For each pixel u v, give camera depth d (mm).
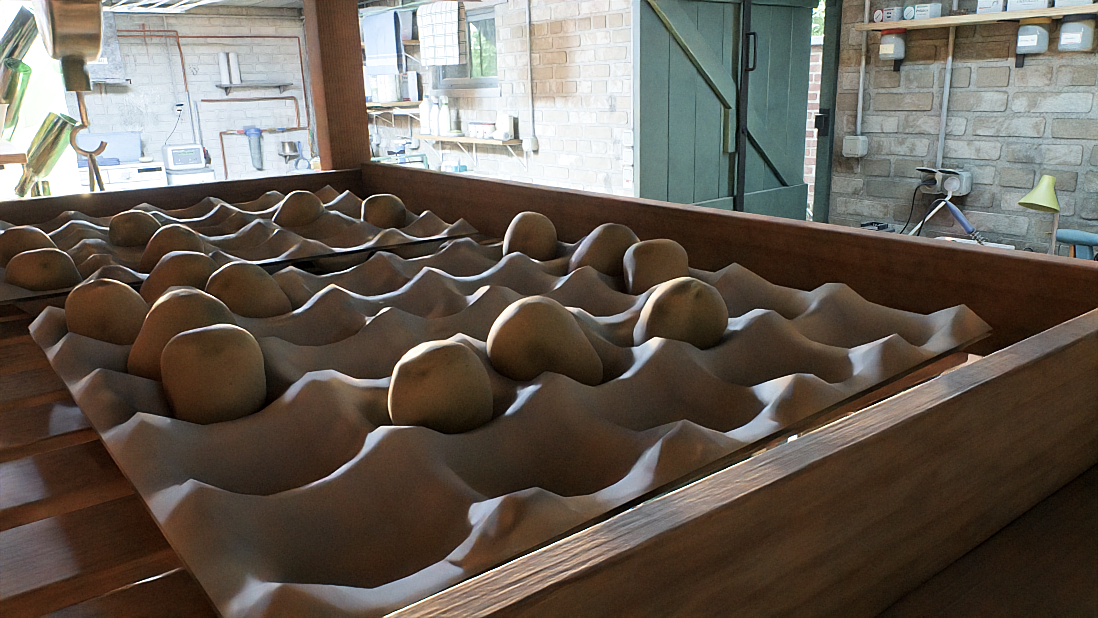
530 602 128
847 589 188
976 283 336
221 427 243
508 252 474
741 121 2607
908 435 190
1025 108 2382
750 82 2673
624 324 341
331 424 246
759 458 173
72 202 685
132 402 268
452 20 3818
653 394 272
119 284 345
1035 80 2346
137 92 6234
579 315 326
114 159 5678
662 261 390
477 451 230
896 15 2515
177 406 258
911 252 357
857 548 187
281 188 787
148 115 6308
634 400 268
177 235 469
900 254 361
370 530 204
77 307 335
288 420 250
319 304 367
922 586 213
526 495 179
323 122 825
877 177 2812
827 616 185
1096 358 252
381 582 192
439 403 229
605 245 421
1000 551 227
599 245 422
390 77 5101
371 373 318
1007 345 330
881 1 2682
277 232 528
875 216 2842
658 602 147
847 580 187
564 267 454
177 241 468
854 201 2898
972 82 2493
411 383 231
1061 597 207
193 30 6373
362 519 205
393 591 159
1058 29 2277
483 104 4787
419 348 243
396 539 202
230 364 263
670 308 302
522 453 237
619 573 139
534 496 180
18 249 464
